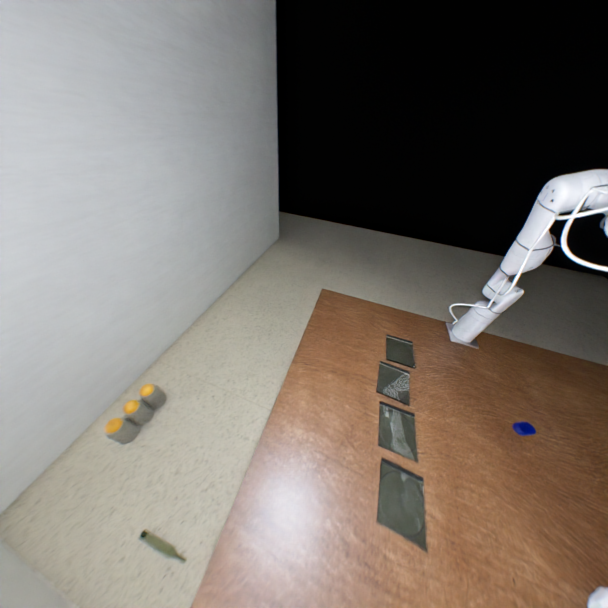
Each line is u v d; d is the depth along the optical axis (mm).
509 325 2091
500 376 852
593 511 557
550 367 902
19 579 763
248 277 2413
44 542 883
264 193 2453
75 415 1125
